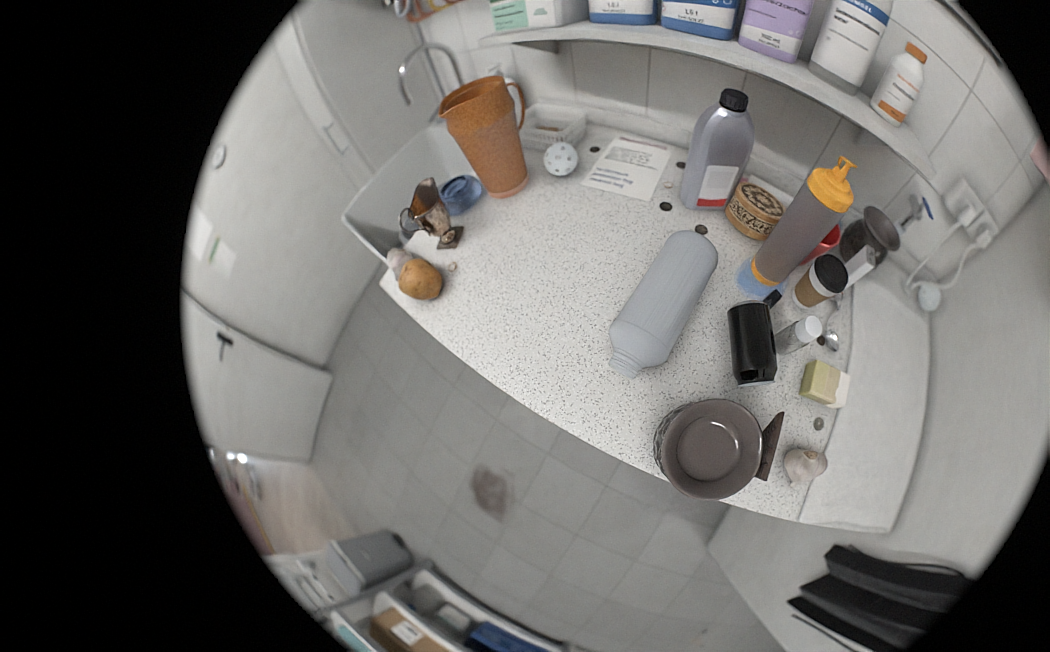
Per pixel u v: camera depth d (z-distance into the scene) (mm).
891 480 283
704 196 467
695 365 391
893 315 420
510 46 470
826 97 224
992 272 205
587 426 355
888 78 165
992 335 187
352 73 323
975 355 230
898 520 237
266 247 518
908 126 240
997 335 171
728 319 386
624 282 443
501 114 351
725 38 261
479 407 1164
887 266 475
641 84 487
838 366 385
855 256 390
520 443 1108
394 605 300
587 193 521
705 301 431
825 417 352
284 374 691
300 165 578
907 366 373
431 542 823
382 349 1249
